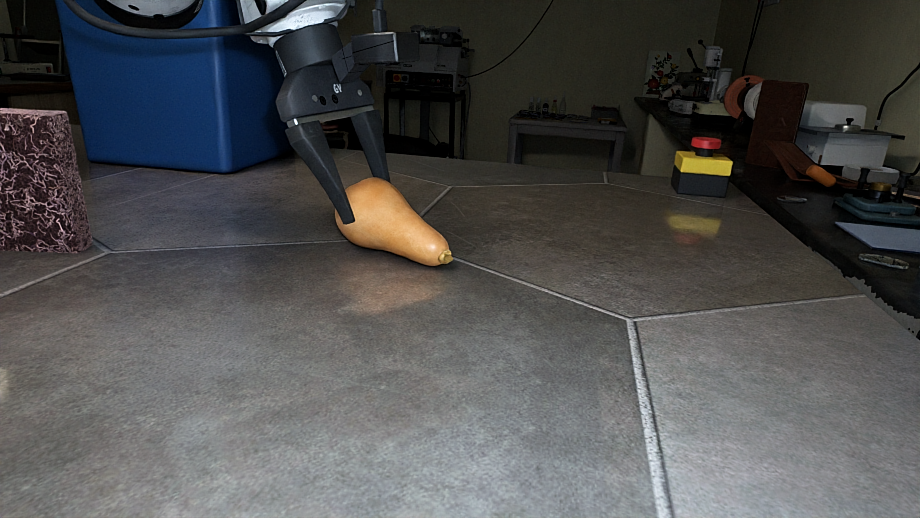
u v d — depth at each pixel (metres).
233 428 0.287
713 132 2.006
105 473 0.254
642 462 0.278
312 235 0.583
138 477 0.252
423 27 3.723
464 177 0.895
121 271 0.469
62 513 0.232
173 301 0.421
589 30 3.807
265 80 0.888
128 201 0.667
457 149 4.236
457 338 0.389
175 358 0.347
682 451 0.288
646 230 0.663
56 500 0.238
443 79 3.589
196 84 0.783
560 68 3.916
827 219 0.903
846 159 1.321
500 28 3.918
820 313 0.461
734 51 3.120
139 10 0.506
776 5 2.503
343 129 3.262
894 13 1.521
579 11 3.785
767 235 0.669
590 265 0.541
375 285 0.468
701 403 0.329
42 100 2.537
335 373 0.339
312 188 0.774
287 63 0.498
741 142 1.776
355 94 0.544
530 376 0.347
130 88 0.801
